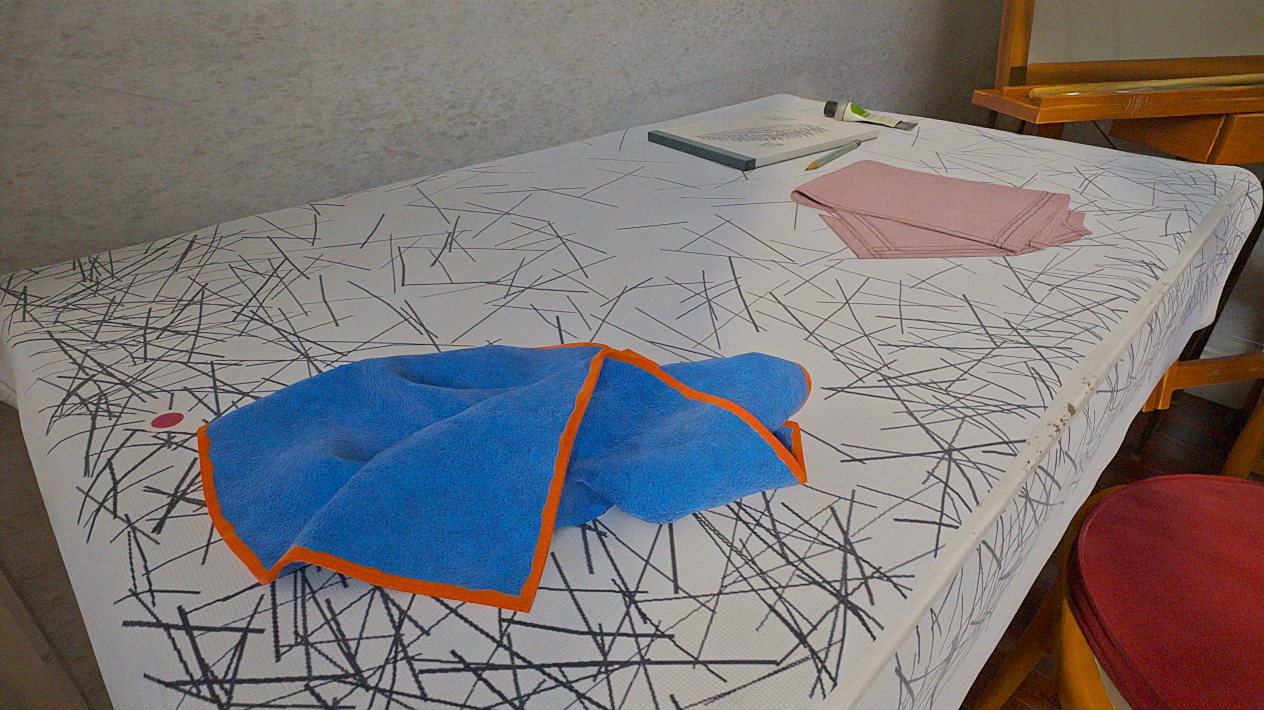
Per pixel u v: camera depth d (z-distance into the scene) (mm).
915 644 230
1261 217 1355
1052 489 317
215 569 240
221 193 598
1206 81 784
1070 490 394
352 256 484
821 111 894
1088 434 353
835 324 396
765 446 265
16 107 487
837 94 1251
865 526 257
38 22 479
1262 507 644
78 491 277
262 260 478
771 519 263
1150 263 465
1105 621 549
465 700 200
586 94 843
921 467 286
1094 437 372
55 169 514
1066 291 431
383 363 312
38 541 595
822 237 513
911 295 429
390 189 606
